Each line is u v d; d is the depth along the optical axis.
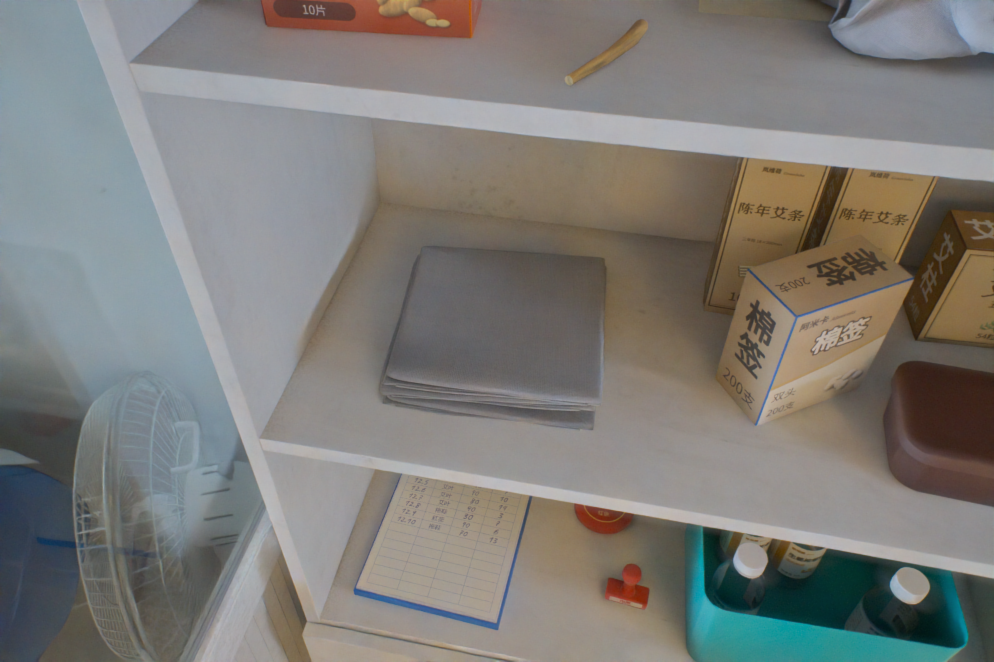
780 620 0.818
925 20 0.438
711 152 0.431
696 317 0.833
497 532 1.038
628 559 1.029
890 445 0.697
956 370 0.699
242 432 0.717
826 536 0.652
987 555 0.640
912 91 0.443
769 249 0.766
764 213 0.740
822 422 0.734
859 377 0.748
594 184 0.900
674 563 1.025
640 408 0.745
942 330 0.794
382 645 0.960
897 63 0.467
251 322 0.671
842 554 1.033
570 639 0.954
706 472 0.694
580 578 1.010
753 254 0.774
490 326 0.765
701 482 0.687
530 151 0.886
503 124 0.444
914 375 0.697
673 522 1.068
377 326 0.822
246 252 0.644
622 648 0.947
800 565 0.951
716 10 0.519
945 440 0.648
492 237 0.929
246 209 0.634
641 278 0.877
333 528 0.977
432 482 1.093
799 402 0.733
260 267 0.673
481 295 0.796
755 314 0.680
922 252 0.878
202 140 0.556
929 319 0.787
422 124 0.890
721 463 0.701
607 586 0.986
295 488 0.829
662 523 1.067
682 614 0.977
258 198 0.652
